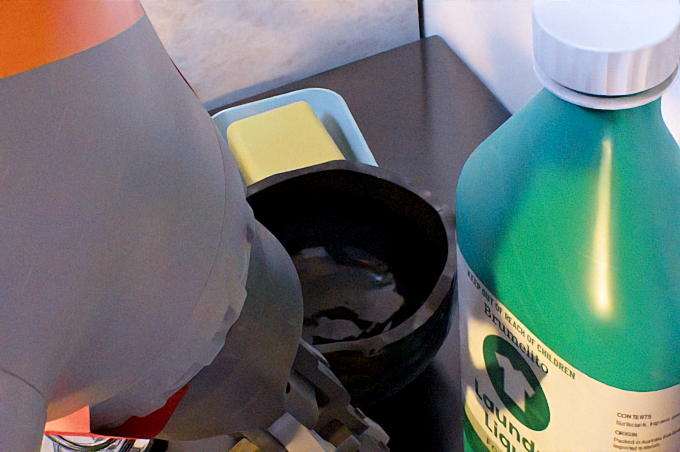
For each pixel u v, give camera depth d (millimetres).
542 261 406
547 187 401
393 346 549
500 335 449
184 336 307
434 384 623
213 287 310
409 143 754
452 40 820
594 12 367
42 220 219
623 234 384
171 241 285
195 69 799
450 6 802
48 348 233
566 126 392
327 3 810
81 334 258
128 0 259
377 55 820
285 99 763
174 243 287
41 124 216
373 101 786
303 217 644
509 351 448
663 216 384
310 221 645
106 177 235
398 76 802
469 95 782
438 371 629
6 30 209
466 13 783
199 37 786
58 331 235
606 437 425
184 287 297
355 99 789
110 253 246
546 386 435
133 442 600
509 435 480
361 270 648
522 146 410
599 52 355
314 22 815
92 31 230
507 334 444
